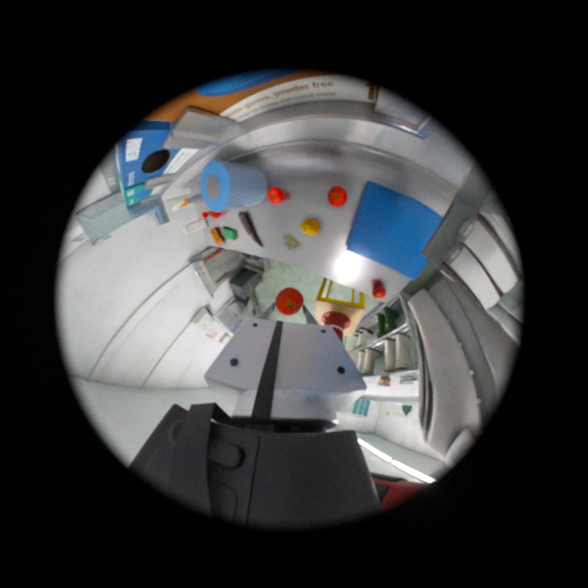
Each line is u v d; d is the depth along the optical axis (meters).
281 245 0.479
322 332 0.112
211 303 1.516
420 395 0.168
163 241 0.582
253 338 0.092
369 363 1.012
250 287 1.852
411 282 0.849
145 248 0.449
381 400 0.706
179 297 0.968
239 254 1.533
